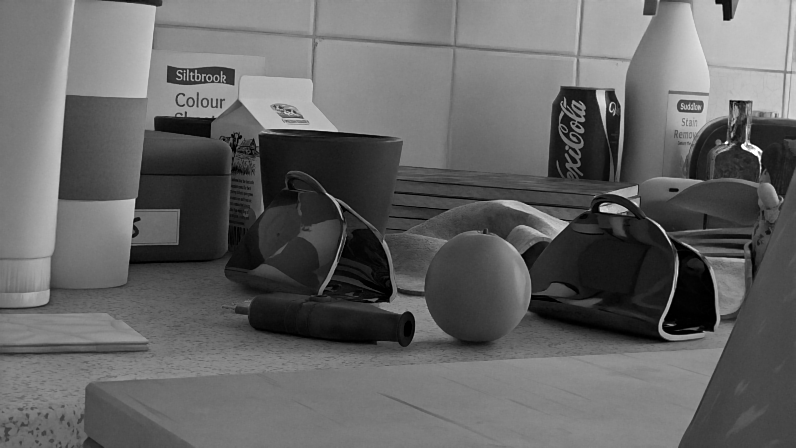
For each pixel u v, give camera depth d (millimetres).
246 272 797
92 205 776
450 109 1365
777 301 315
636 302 719
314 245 765
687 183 1237
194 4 1205
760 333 318
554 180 1188
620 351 684
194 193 906
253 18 1238
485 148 1393
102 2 760
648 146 1344
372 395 437
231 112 976
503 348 675
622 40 1478
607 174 1337
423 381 462
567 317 752
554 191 1062
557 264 763
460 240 675
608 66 1471
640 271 726
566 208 1047
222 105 1133
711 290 737
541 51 1420
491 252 666
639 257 731
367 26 1303
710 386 341
